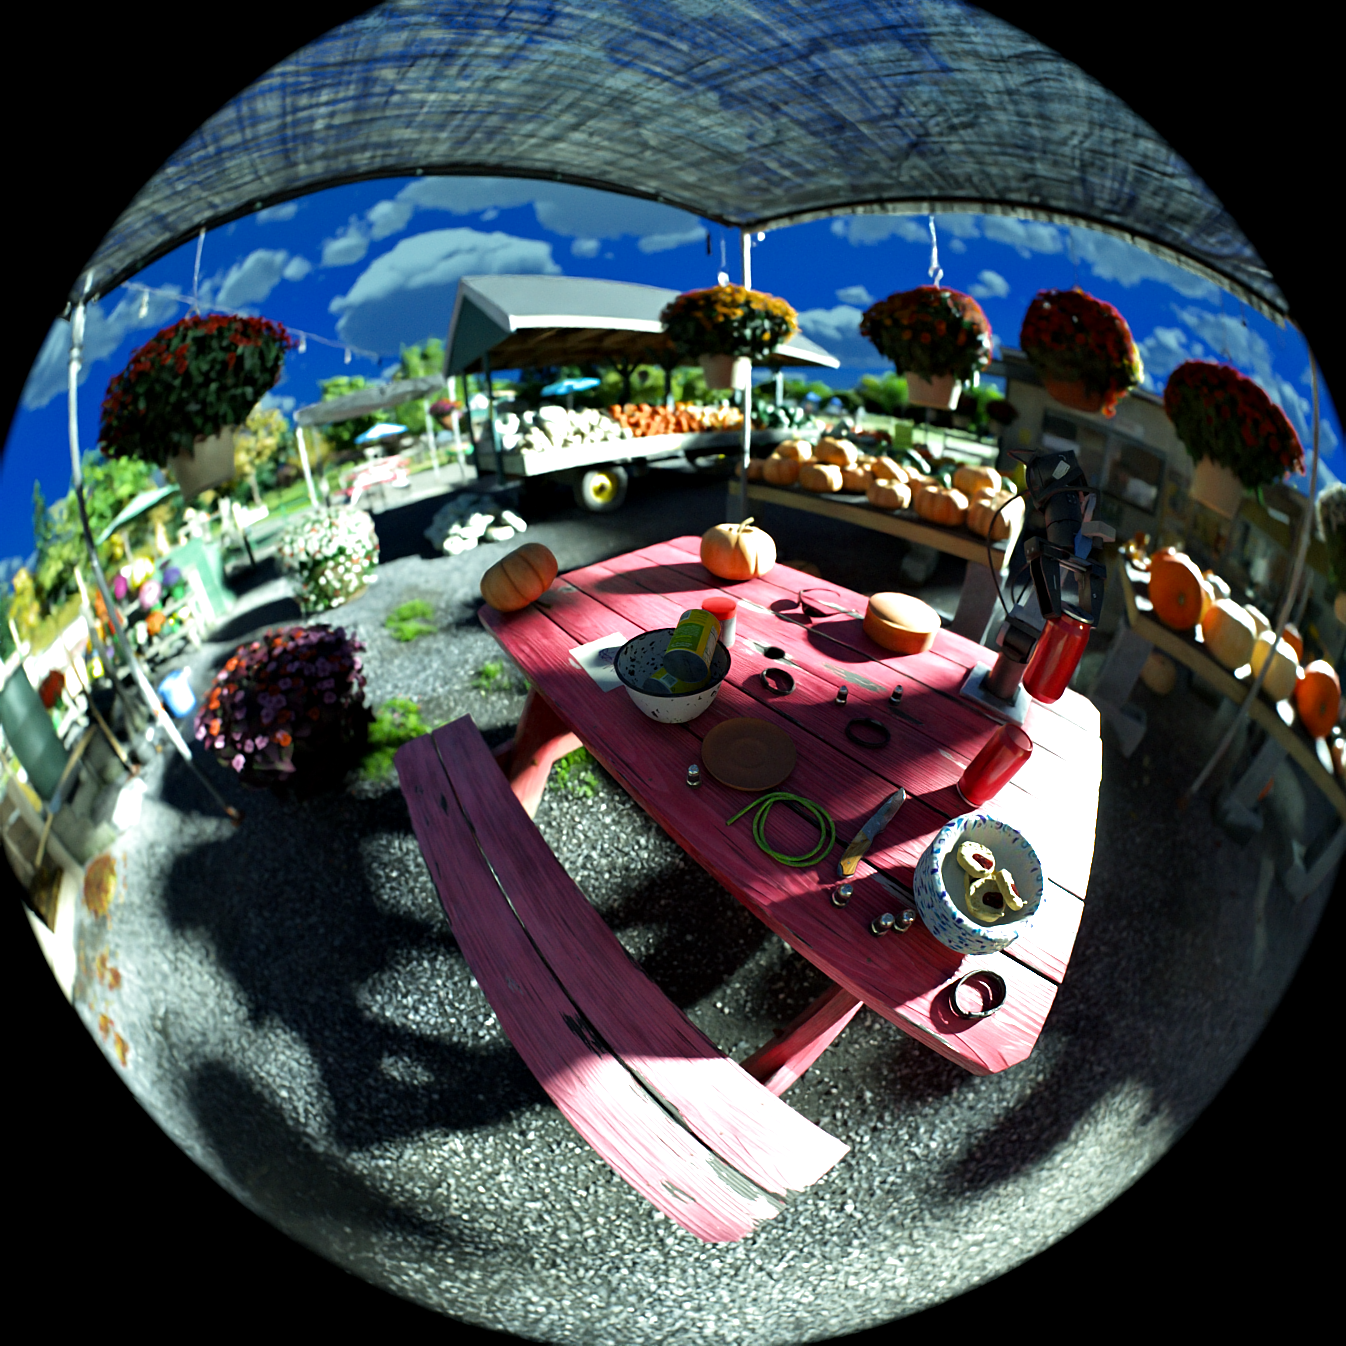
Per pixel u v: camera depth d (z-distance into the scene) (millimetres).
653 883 1093
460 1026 676
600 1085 407
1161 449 2868
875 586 2773
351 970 724
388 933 863
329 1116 281
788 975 833
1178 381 446
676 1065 442
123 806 713
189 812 969
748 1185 236
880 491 1909
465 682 1946
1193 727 1156
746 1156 287
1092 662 1487
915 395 1415
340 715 1196
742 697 731
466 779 970
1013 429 5120
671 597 1083
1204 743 1019
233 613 3085
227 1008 378
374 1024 602
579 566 3218
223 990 424
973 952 282
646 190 1163
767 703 715
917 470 2809
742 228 1579
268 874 898
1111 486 5278
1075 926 280
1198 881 491
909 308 1103
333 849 1071
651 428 4292
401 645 2274
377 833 1162
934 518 1745
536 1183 325
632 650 729
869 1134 410
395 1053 552
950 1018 253
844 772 571
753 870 452
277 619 2781
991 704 648
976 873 332
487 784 960
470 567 3365
